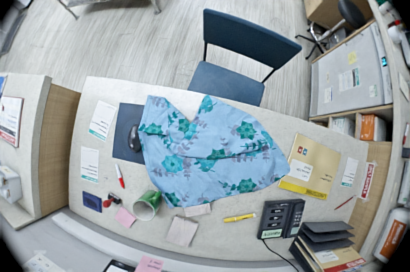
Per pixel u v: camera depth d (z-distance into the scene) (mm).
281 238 471
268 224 446
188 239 459
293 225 423
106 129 487
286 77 1247
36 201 322
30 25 1307
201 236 473
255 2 1284
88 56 1260
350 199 468
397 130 327
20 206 294
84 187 479
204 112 487
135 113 487
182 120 469
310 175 475
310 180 474
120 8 1284
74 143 486
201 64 756
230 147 453
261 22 1271
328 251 351
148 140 478
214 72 755
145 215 409
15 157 309
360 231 391
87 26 1278
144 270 278
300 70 1251
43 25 1297
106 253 352
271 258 467
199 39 1261
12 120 303
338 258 302
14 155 309
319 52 1261
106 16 1281
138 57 1255
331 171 475
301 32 1270
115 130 485
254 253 469
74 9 1297
